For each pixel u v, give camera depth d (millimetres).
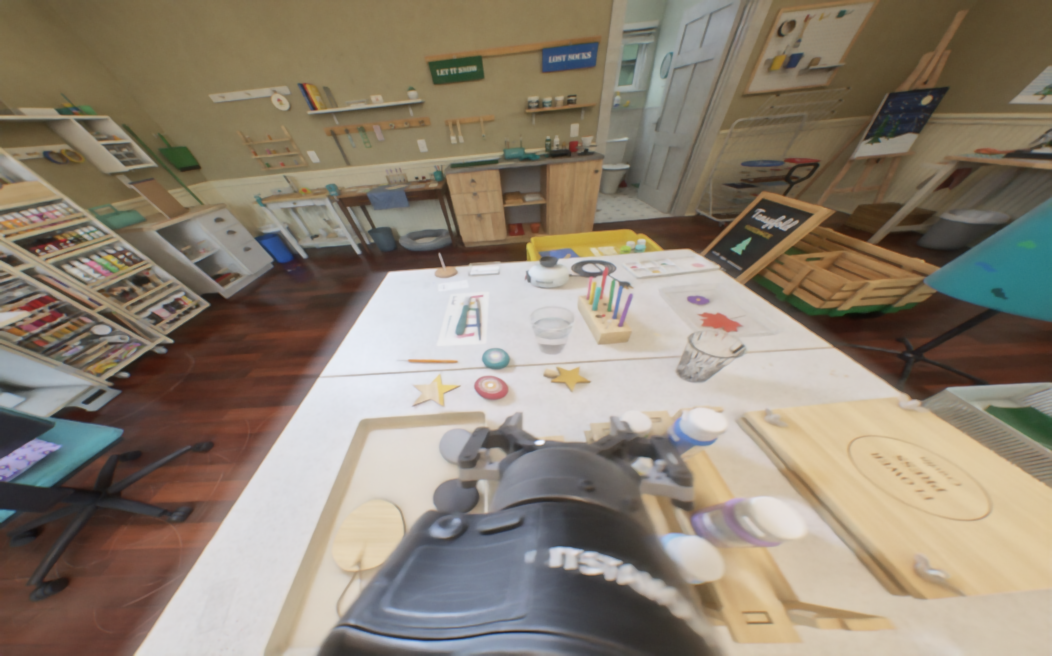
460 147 2695
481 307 689
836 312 1381
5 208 1384
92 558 986
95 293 1648
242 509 358
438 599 76
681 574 90
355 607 76
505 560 83
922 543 253
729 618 206
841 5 2017
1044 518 260
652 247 1025
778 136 2669
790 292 1494
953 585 231
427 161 2762
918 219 2328
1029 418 1065
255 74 2265
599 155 2319
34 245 1475
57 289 1536
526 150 2706
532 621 64
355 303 2276
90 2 1961
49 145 1879
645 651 59
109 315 1728
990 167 2049
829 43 2168
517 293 728
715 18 2330
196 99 2381
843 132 2653
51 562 916
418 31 2096
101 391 1684
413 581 83
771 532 174
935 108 2169
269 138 2573
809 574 267
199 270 2307
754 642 196
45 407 1484
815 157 2818
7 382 1569
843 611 204
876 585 257
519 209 3147
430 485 359
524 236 2928
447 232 3104
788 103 2473
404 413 455
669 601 73
